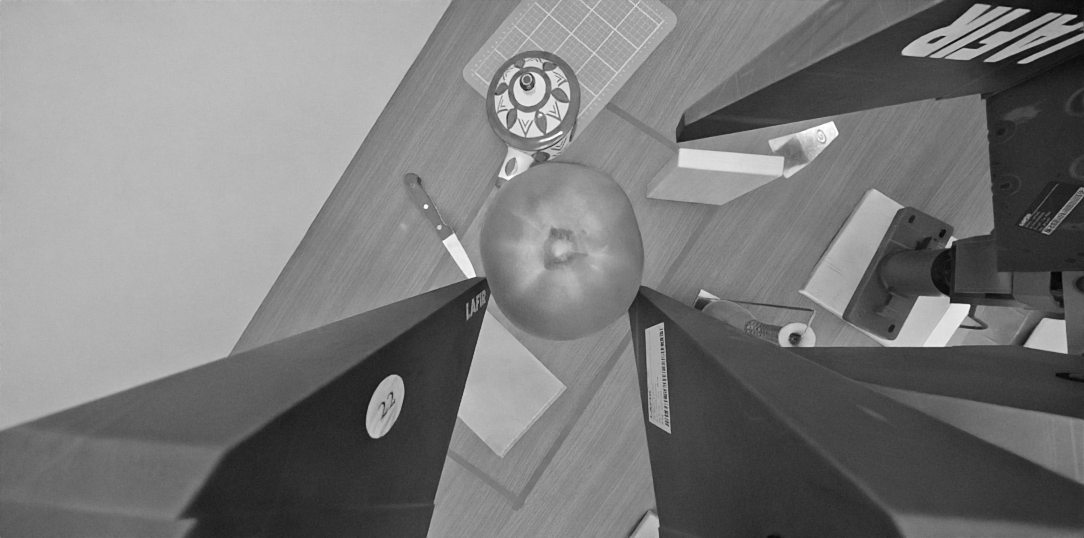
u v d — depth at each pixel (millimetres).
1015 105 76
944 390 53
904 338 400
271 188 375
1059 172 69
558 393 433
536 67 345
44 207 232
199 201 317
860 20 57
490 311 442
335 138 411
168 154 276
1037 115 72
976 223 406
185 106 268
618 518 430
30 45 191
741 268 423
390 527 55
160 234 304
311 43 323
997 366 63
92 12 203
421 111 449
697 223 426
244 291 424
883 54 61
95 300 290
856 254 404
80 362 307
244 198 354
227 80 282
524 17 439
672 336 68
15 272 238
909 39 58
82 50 208
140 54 230
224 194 334
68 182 235
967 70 68
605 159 434
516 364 435
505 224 83
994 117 80
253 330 462
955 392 52
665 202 429
